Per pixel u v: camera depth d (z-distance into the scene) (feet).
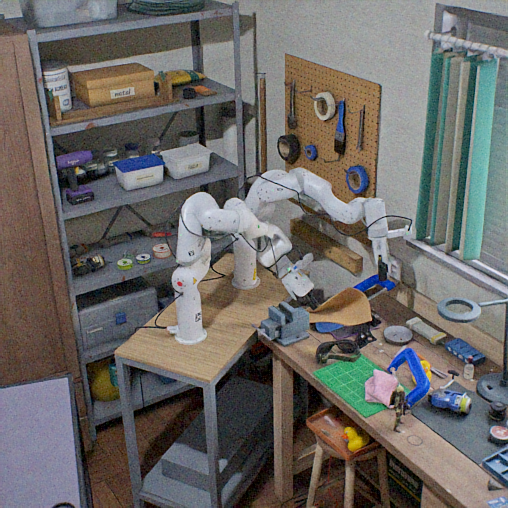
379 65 9.727
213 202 9.107
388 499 10.078
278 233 9.618
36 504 6.680
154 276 13.495
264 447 11.585
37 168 9.689
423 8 8.832
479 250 8.627
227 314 10.527
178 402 13.355
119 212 12.621
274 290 11.065
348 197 10.913
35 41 9.562
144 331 10.205
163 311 10.635
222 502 10.633
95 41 11.318
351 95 10.247
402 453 7.963
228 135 12.825
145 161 11.428
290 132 11.735
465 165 8.405
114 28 10.050
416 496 10.066
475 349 9.399
